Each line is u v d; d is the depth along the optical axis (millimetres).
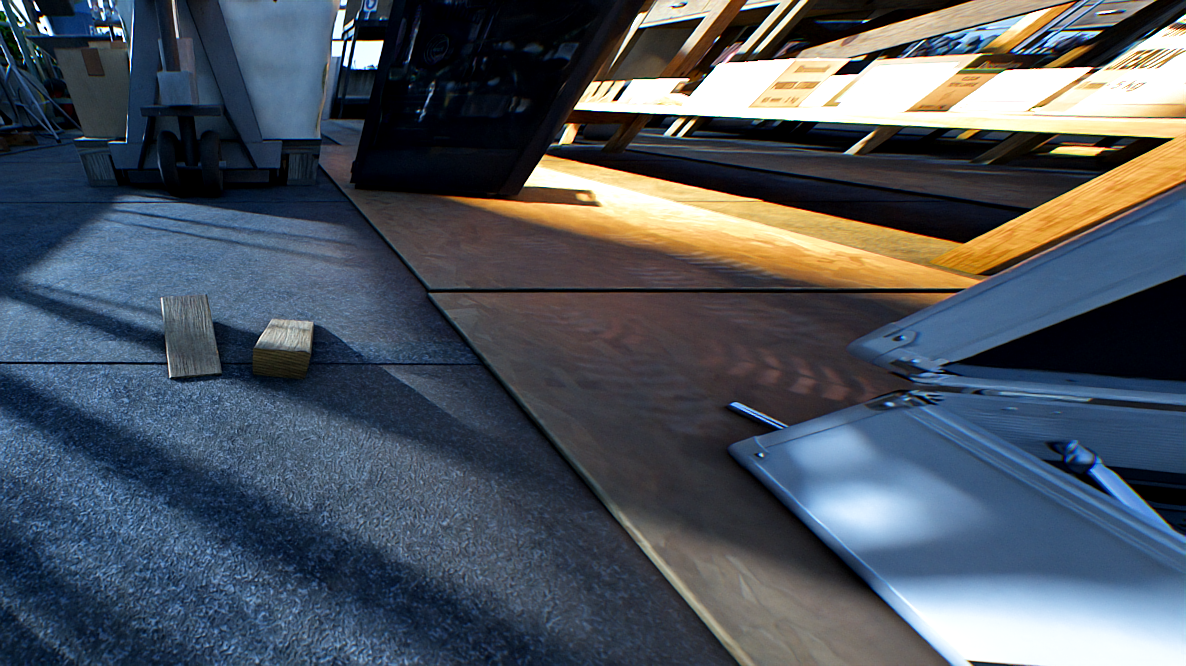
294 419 322
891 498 198
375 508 252
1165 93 492
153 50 821
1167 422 190
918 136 2226
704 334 414
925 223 781
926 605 181
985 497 172
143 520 246
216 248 680
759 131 2555
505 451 292
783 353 383
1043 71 669
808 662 177
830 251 626
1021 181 1088
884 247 664
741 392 334
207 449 295
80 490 265
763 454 252
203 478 273
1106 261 156
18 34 2429
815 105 943
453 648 189
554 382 348
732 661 184
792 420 305
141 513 250
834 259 596
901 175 1175
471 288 518
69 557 227
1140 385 193
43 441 303
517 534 237
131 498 260
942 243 679
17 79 2129
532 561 223
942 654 175
